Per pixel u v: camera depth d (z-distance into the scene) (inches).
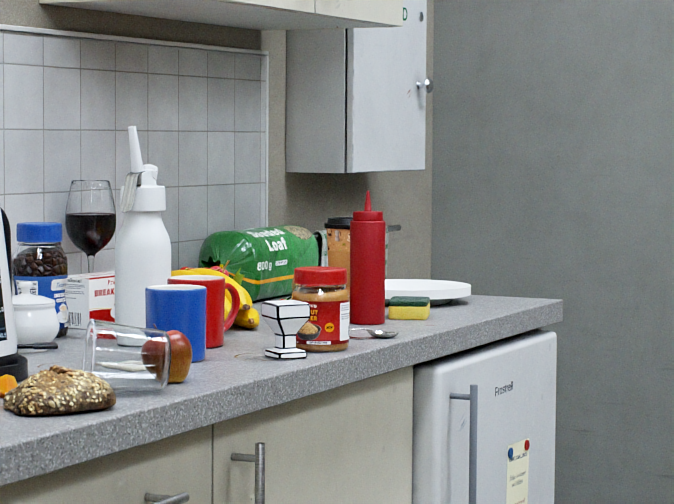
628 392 152.04
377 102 133.73
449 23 157.60
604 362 152.87
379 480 95.79
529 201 155.14
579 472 154.55
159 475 74.62
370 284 101.80
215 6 104.73
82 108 107.14
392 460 97.32
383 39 134.31
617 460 152.88
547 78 153.68
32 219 102.85
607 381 152.86
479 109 156.79
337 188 141.28
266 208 129.35
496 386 107.68
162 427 71.73
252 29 127.24
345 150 130.65
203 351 85.10
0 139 99.75
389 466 96.97
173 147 117.11
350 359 88.13
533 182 154.86
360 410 93.17
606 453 153.30
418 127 141.21
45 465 64.28
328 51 130.50
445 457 100.40
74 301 98.95
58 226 94.43
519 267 155.96
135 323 93.26
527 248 155.50
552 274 154.58
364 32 131.11
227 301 96.33
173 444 75.59
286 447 85.41
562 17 152.71
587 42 151.81
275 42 130.58
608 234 152.00
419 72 140.97
